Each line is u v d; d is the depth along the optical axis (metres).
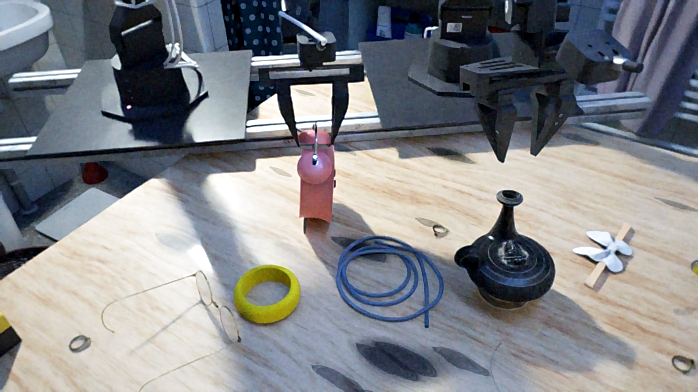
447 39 1.025
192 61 1.125
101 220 0.829
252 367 0.618
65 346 0.647
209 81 1.090
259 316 0.650
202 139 0.919
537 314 0.666
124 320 0.676
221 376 0.609
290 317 0.672
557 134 0.985
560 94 0.559
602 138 0.971
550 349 0.626
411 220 0.810
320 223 0.810
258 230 0.801
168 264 0.751
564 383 0.591
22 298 0.709
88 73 1.134
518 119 0.998
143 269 0.744
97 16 1.868
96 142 0.920
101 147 0.907
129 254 0.768
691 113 1.889
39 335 0.661
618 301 0.679
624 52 0.454
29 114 2.142
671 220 0.794
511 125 0.551
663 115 1.832
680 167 0.896
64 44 2.109
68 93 1.065
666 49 1.700
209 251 0.769
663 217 0.800
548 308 0.673
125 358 0.632
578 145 0.955
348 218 0.817
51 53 2.135
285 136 0.968
